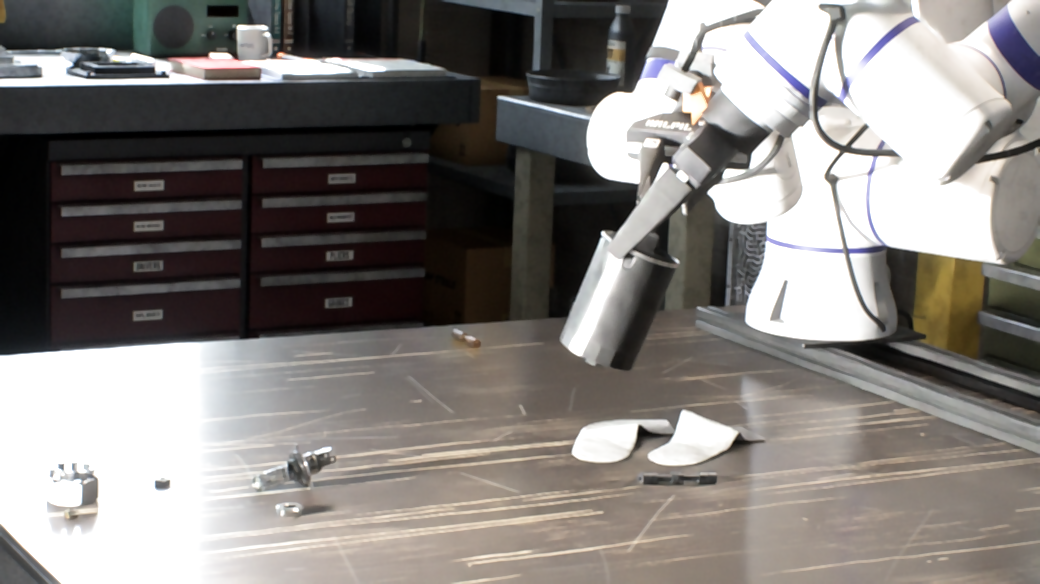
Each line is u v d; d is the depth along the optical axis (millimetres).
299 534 2156
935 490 2399
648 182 2271
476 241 6713
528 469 2415
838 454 2529
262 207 5815
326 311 5996
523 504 2285
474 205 7140
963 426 2676
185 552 2088
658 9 6148
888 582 2085
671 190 2087
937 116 2015
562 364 2917
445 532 2181
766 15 2087
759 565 2119
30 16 6319
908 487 2406
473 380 2809
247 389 2715
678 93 2131
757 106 2077
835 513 2299
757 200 2509
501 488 2339
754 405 2740
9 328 5927
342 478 2352
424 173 6061
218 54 6166
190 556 2077
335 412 2623
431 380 2800
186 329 5813
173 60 5896
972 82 2028
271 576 2030
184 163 5689
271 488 2305
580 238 6750
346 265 5999
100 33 6425
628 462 2459
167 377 2759
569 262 6814
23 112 5481
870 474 2451
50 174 5568
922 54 2030
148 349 2905
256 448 2454
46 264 5620
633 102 2602
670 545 2169
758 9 2125
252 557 2081
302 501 2264
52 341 5644
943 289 4859
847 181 2909
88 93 5550
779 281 2989
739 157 2306
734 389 2818
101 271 5672
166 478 2304
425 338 3037
